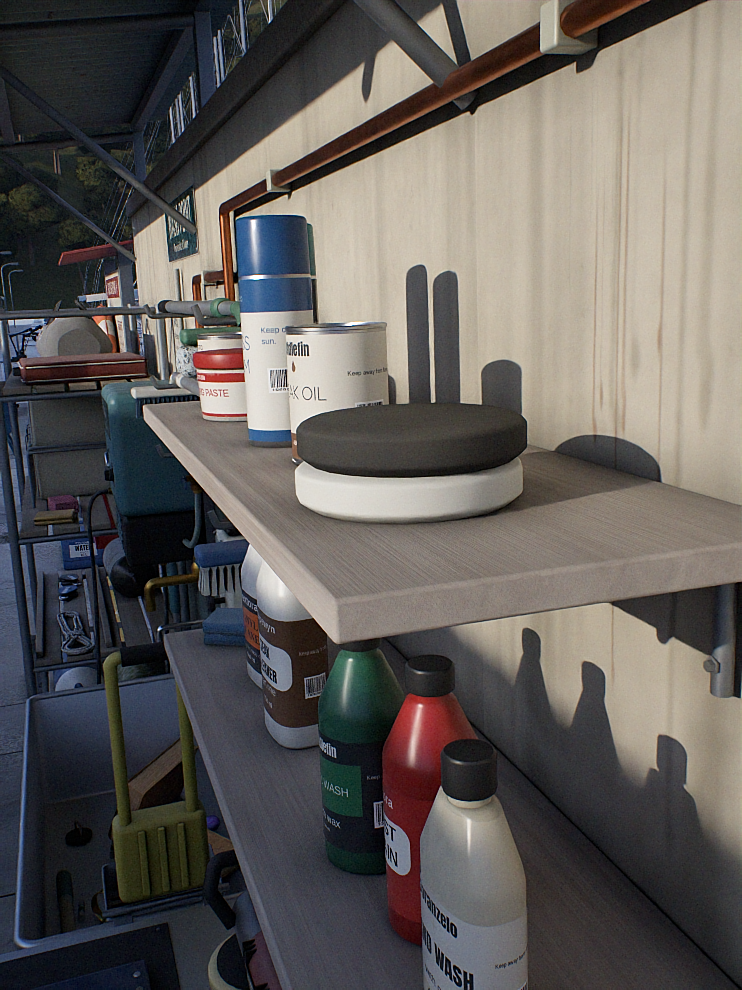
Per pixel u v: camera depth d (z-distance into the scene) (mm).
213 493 741
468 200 902
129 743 2479
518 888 544
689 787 664
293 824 841
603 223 692
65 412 3537
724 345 582
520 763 922
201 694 1123
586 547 498
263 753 973
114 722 1449
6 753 3850
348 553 505
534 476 688
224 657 1235
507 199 828
